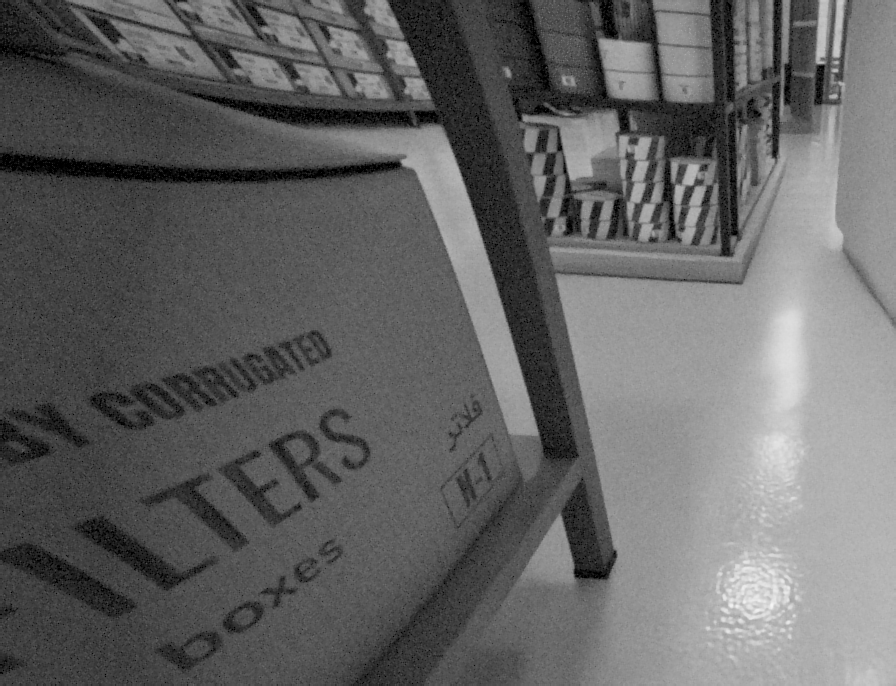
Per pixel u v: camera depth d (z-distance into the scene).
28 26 0.347
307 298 0.309
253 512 0.292
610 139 3.690
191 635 0.282
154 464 0.264
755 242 1.770
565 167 1.491
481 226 0.434
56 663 0.257
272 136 0.341
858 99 1.484
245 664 0.302
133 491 0.260
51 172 0.257
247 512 0.290
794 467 0.839
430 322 0.389
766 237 1.906
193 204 0.275
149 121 0.309
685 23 1.263
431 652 0.376
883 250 1.318
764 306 1.387
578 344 1.179
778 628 0.601
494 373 1.064
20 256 0.243
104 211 0.257
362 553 0.348
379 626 0.366
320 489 0.319
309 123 2.956
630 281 1.510
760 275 1.581
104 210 0.257
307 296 0.309
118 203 0.259
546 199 1.483
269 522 0.299
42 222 0.247
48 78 0.326
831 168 3.040
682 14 1.255
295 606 0.316
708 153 1.583
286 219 0.302
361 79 3.136
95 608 0.260
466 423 0.431
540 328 0.477
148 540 0.266
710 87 1.348
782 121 4.173
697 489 0.792
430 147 2.970
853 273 1.608
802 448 0.881
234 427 0.283
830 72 6.347
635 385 1.040
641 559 0.680
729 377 1.075
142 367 0.260
